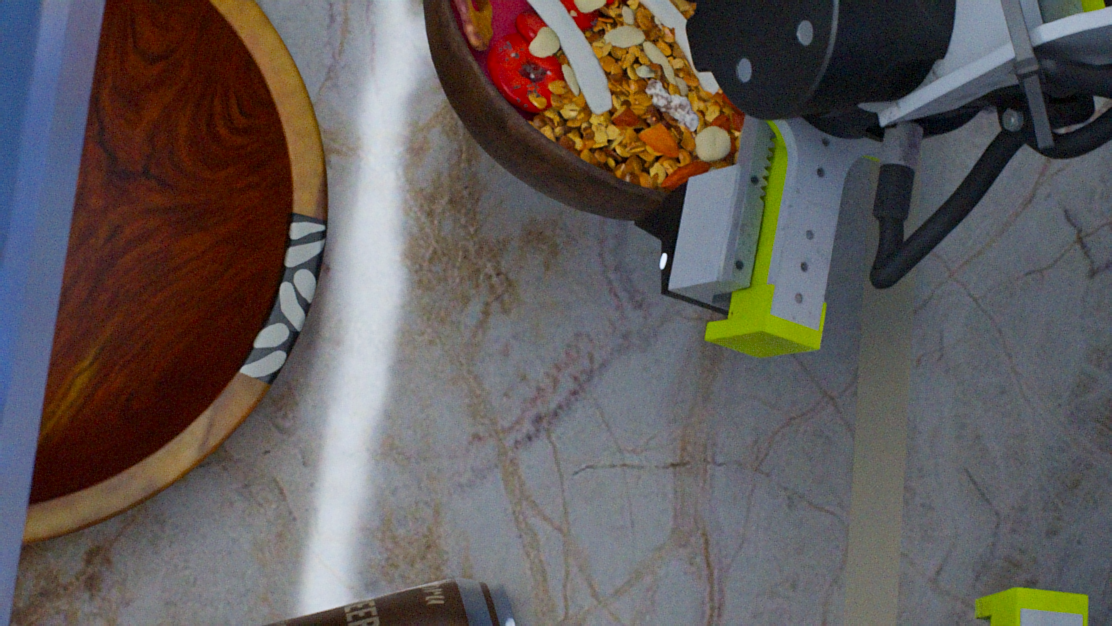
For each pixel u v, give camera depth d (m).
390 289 0.884
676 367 0.887
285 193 0.813
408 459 0.872
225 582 0.858
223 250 0.847
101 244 0.864
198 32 0.834
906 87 0.569
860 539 0.880
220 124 0.847
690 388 0.886
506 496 0.872
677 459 0.880
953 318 0.900
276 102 0.813
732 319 0.664
